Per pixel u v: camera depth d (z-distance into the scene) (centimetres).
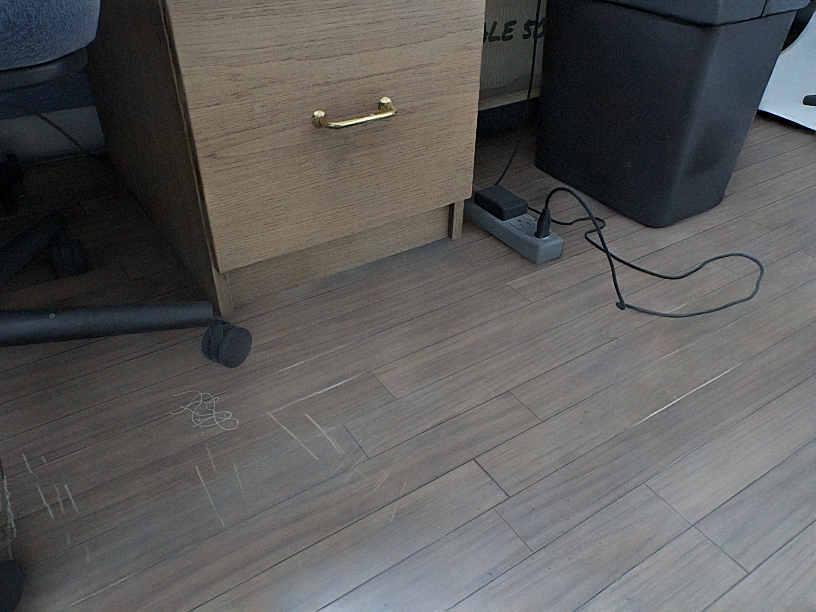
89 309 69.4
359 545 59.3
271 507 62.4
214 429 70.3
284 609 54.4
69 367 78.0
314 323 85.3
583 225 107.1
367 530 60.5
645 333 84.5
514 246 100.0
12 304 87.8
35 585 56.0
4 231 103.1
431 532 60.4
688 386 76.6
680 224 107.7
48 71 44.3
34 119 119.6
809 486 65.4
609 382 77.0
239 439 69.2
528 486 64.7
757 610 55.0
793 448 69.3
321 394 74.7
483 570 57.4
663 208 103.7
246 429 70.3
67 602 54.8
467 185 95.9
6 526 60.6
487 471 66.2
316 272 92.5
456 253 99.7
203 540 59.5
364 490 64.1
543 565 57.9
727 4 84.5
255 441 69.0
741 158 129.3
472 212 106.4
